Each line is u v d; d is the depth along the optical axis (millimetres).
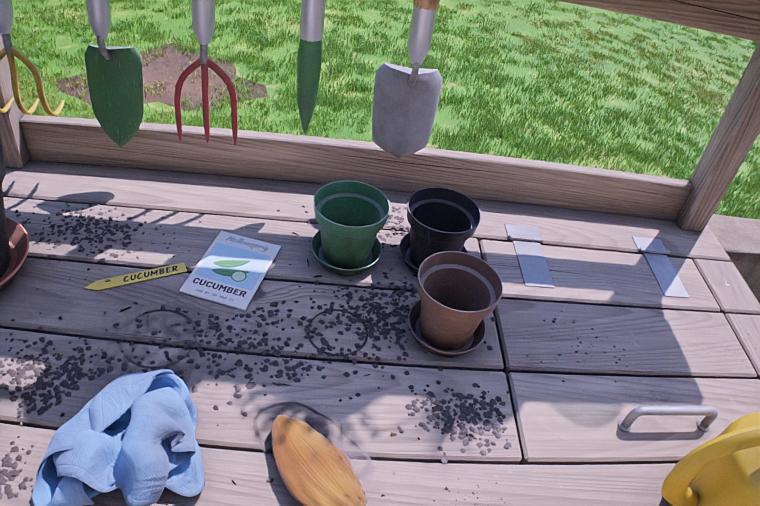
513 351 634
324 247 690
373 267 713
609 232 830
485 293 614
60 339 569
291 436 503
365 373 589
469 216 703
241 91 2786
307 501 452
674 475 423
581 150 2684
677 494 439
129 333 589
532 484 510
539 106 3056
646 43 4288
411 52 648
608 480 519
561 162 2575
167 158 802
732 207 2520
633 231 840
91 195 755
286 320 631
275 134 792
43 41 3020
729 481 425
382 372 593
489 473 515
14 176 767
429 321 598
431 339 615
